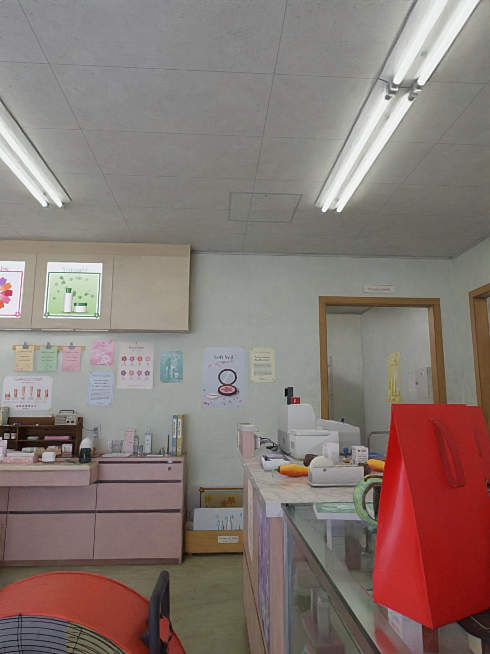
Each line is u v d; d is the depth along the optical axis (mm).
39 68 1882
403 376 5315
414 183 2849
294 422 2186
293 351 4026
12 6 1588
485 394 3746
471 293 3901
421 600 499
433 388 4133
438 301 4170
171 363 3943
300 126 2269
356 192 2973
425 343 4770
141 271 3855
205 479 3804
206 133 2331
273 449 2359
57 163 2628
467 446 600
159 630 938
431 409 586
